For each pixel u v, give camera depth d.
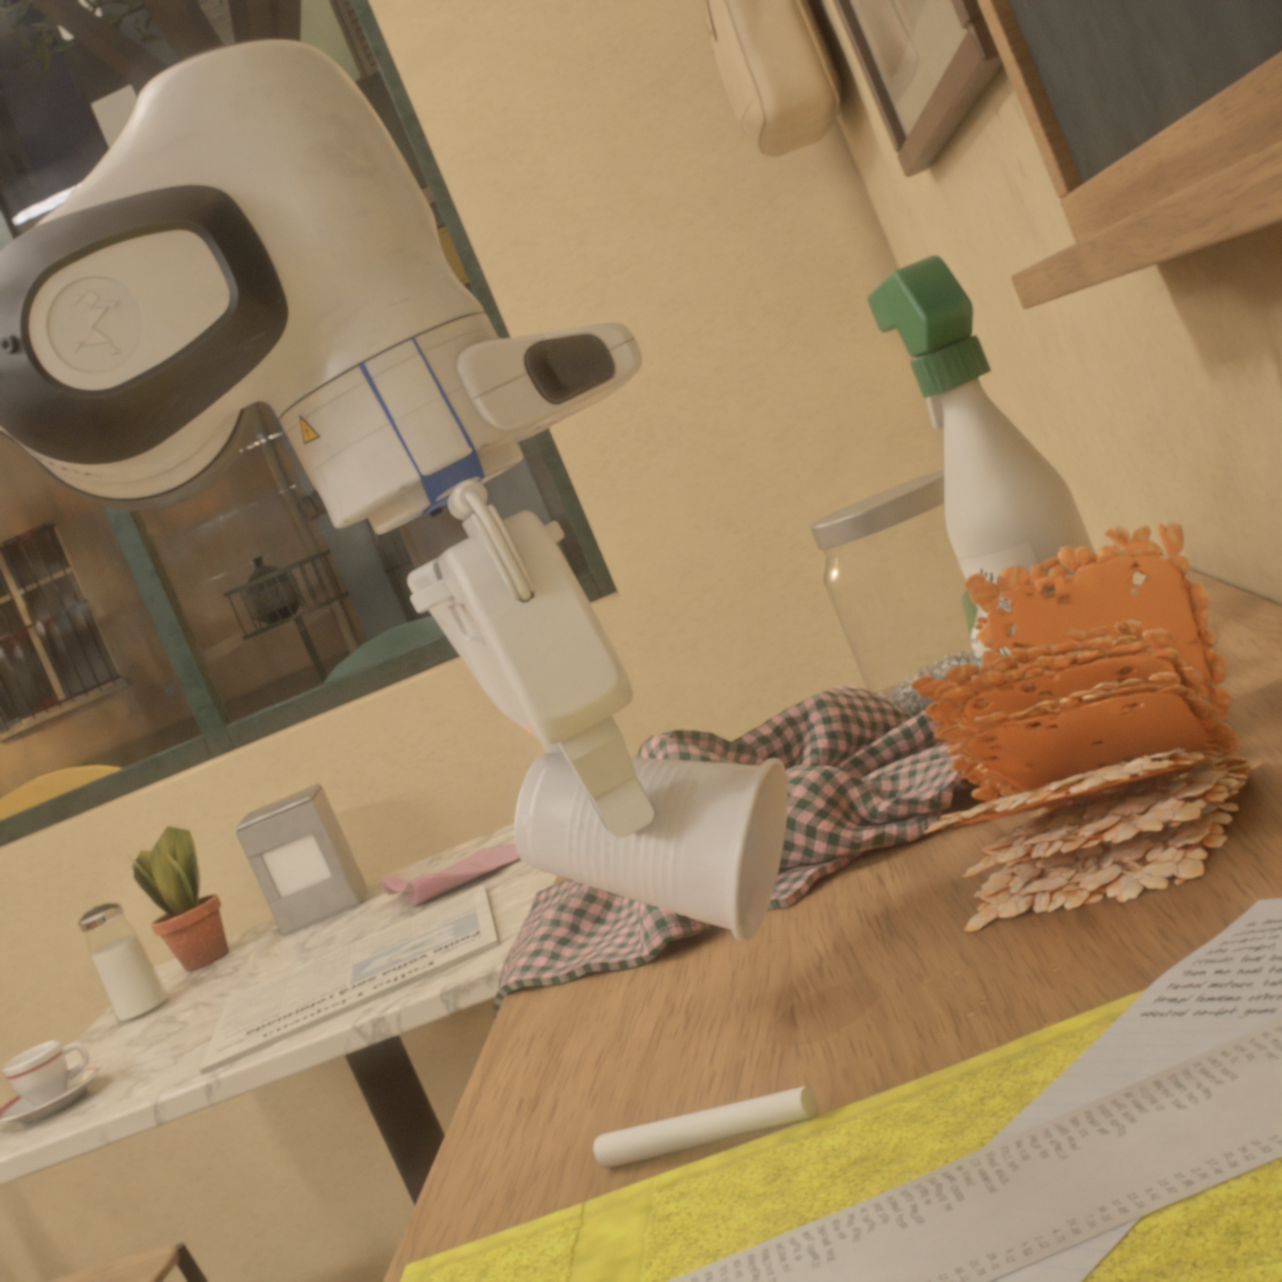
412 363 0.638
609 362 0.658
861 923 0.725
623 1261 0.496
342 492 0.653
